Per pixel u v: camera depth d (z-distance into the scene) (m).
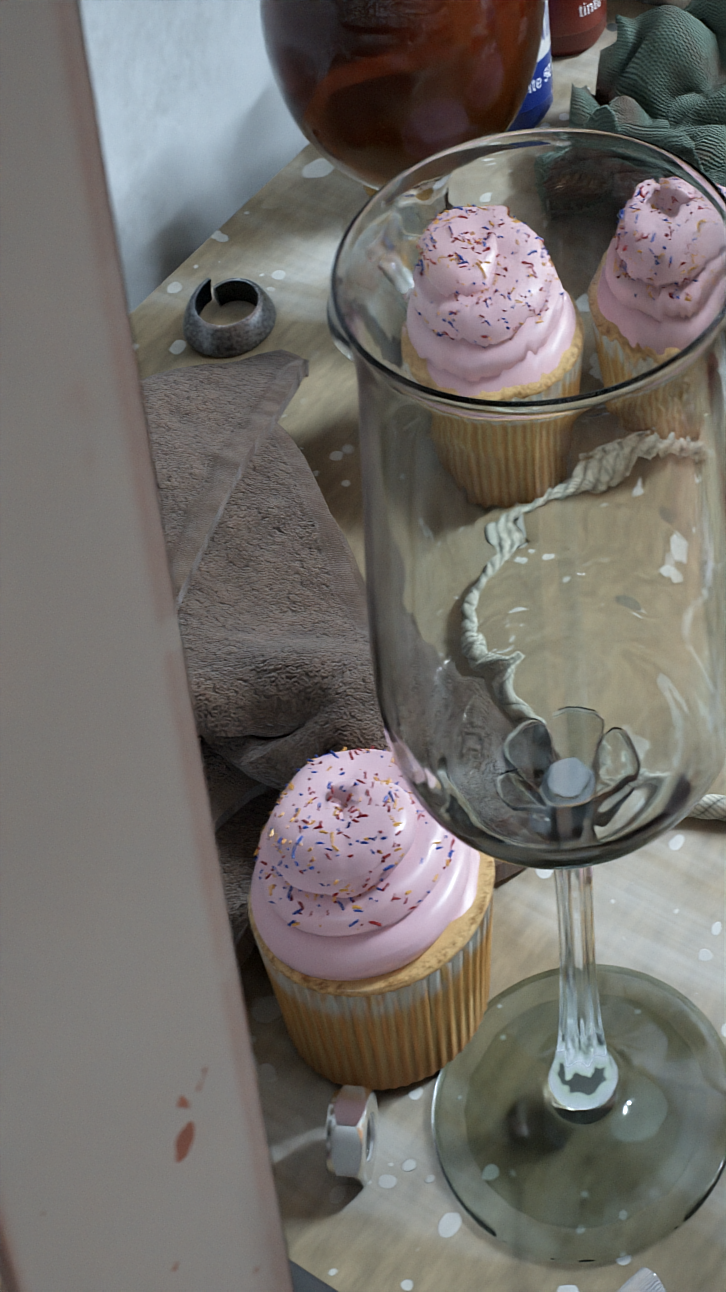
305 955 0.515
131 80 0.781
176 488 0.637
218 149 0.832
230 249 0.799
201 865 0.186
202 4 0.802
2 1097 0.171
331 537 0.645
